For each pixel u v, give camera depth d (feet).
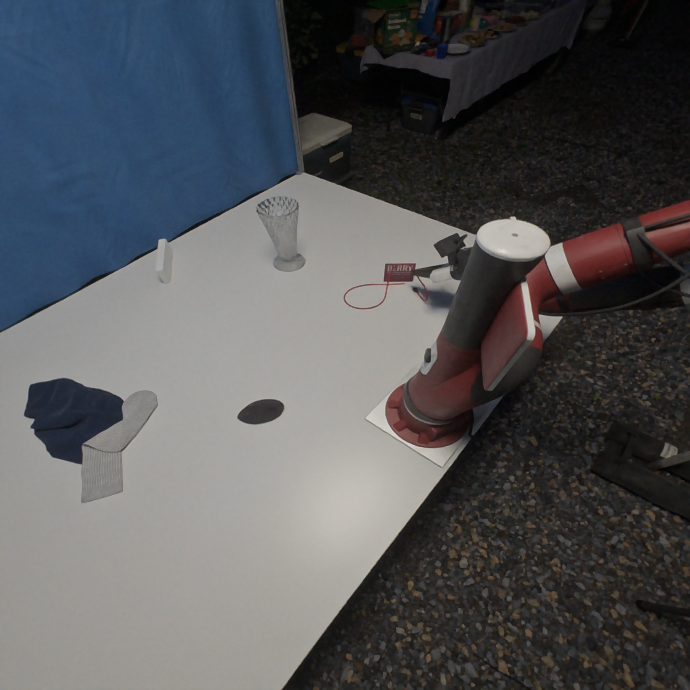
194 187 4.501
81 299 4.040
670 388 5.929
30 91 2.963
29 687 2.139
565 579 4.396
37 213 3.471
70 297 4.064
